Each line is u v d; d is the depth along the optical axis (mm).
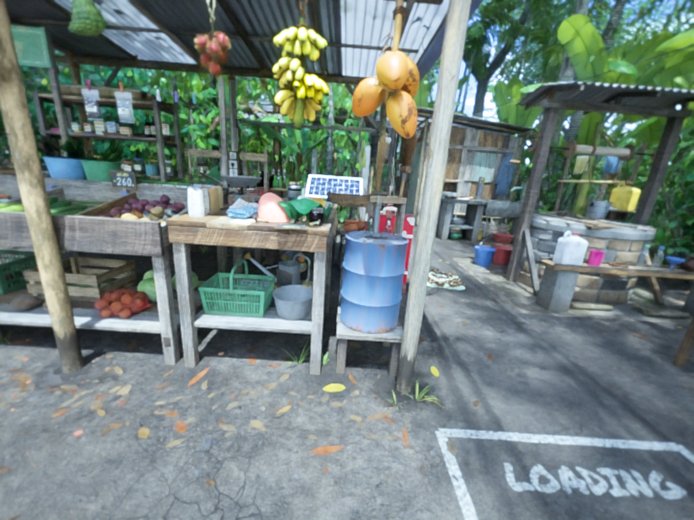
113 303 1633
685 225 4104
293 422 1308
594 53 4908
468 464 1170
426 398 1471
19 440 1139
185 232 1382
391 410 1414
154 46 3081
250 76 3272
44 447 1119
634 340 2262
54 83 1961
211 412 1330
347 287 1590
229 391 1462
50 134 3056
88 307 1773
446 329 2226
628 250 2783
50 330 1861
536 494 1074
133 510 938
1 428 1183
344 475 1093
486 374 1732
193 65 3249
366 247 1460
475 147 6493
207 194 1531
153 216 1572
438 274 3477
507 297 2936
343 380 1597
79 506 938
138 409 1319
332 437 1247
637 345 2190
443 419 1383
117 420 1256
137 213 1606
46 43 1886
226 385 1500
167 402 1368
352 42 2717
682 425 1449
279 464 1117
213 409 1347
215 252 3774
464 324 2325
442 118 1161
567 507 1038
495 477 1126
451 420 1380
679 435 1387
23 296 1686
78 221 1366
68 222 1367
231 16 2306
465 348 1989
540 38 8430
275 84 5325
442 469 1143
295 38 1080
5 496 951
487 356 1914
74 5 1060
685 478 1176
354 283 1543
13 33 1871
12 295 1855
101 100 2919
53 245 1347
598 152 3091
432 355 1883
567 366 1867
